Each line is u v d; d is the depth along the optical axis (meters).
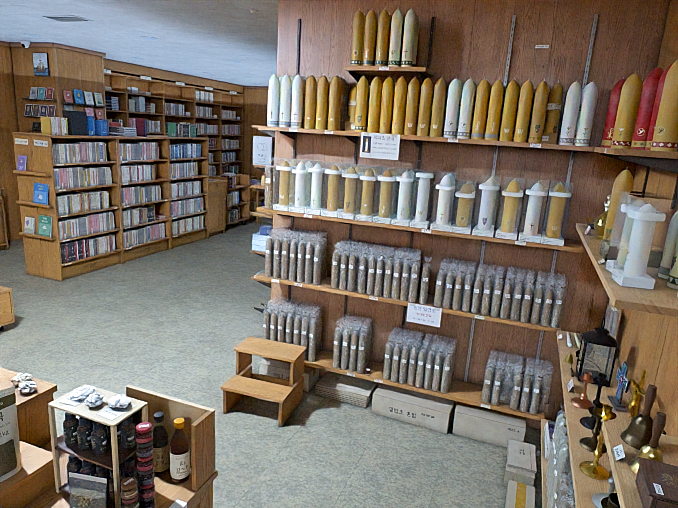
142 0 3.879
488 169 3.078
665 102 1.913
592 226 2.547
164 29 5.063
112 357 3.930
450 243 3.258
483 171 3.091
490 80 2.968
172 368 3.816
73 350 4.006
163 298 5.300
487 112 2.877
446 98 2.957
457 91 2.820
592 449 1.740
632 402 1.777
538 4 2.798
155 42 5.957
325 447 2.983
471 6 2.921
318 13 3.251
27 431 1.899
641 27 2.652
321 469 2.788
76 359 3.862
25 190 5.532
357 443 3.041
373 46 2.963
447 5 2.966
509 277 3.108
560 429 2.317
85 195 5.801
